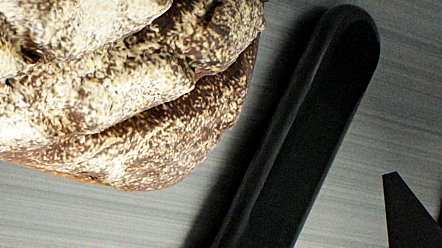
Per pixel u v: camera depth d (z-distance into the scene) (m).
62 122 0.285
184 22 0.293
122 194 0.413
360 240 0.492
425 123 0.506
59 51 0.267
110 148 0.299
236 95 0.315
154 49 0.289
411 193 0.127
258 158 0.440
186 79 0.291
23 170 0.387
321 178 0.452
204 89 0.309
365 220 0.492
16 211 0.388
